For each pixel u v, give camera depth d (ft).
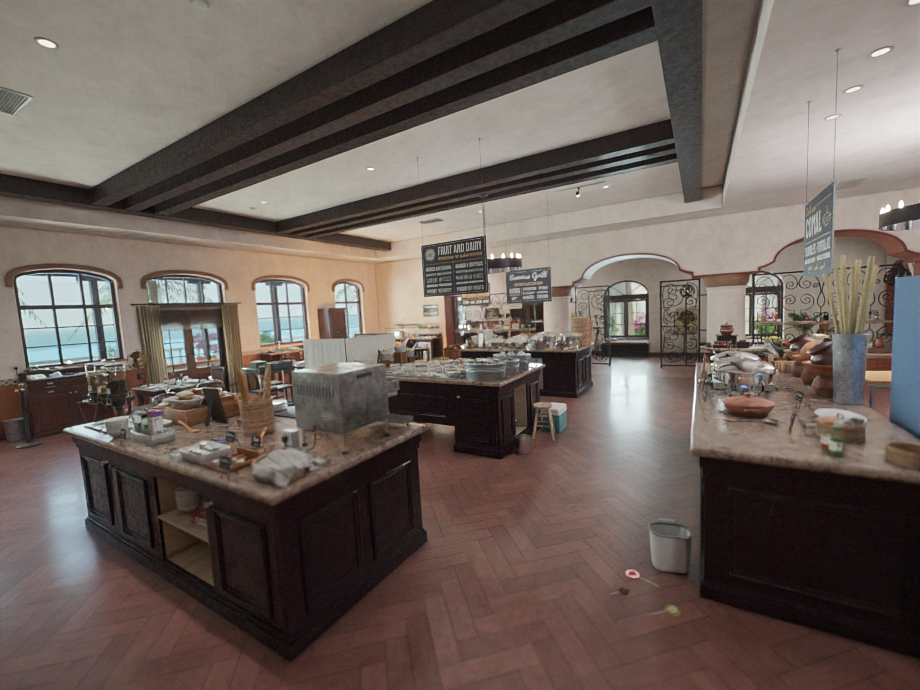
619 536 9.820
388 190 23.997
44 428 22.017
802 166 18.906
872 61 10.453
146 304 27.145
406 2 9.529
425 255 19.470
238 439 9.386
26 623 7.941
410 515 9.549
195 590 8.308
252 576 7.197
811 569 6.809
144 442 9.335
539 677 6.208
